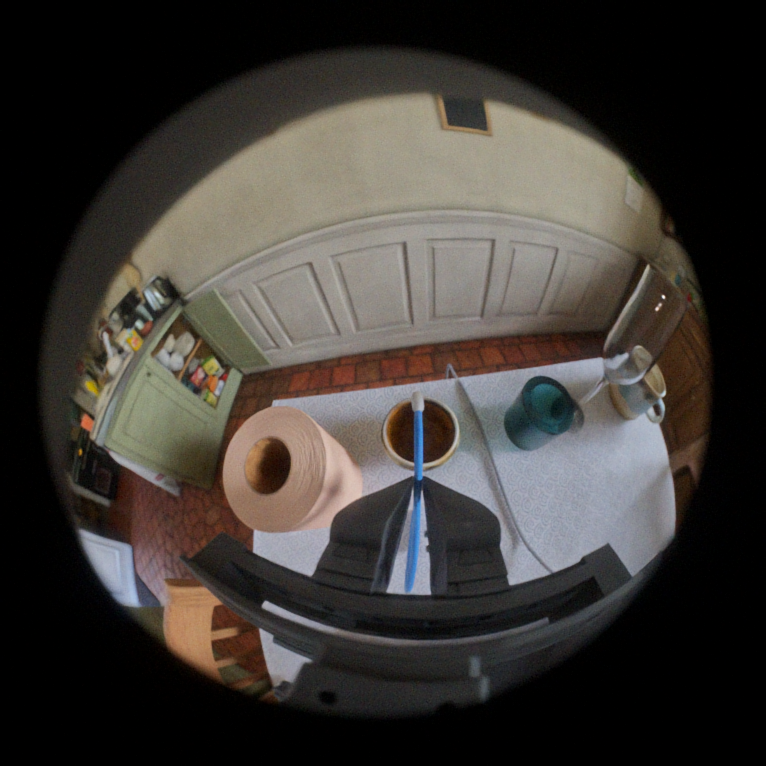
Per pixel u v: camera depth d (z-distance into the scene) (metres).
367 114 0.285
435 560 0.067
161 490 0.986
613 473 0.123
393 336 1.270
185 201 0.405
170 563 0.584
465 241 0.756
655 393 0.086
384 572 0.057
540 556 0.113
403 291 1.009
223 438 1.201
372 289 0.993
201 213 0.499
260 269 0.826
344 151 0.430
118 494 0.942
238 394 1.418
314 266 0.859
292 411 0.157
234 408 1.342
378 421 0.248
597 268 0.649
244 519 0.109
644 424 0.126
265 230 0.680
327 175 0.515
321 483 0.121
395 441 0.206
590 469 0.143
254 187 0.491
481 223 0.659
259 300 0.980
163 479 0.751
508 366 1.115
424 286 0.974
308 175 0.503
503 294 0.984
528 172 0.387
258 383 1.436
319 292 0.996
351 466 0.184
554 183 0.374
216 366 1.288
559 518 0.129
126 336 0.524
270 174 0.461
